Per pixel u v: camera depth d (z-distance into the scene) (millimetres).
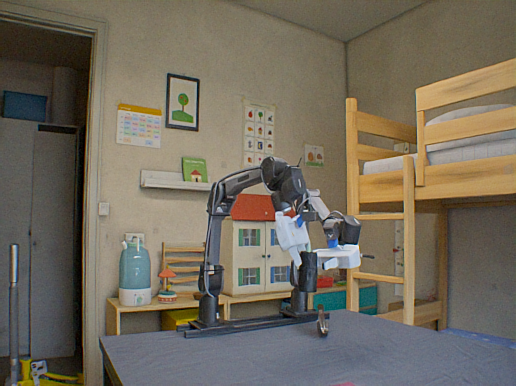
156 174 2547
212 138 2791
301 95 3245
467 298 2455
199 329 1398
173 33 2659
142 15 2543
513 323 2177
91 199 2317
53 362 3293
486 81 1471
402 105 2988
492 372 985
